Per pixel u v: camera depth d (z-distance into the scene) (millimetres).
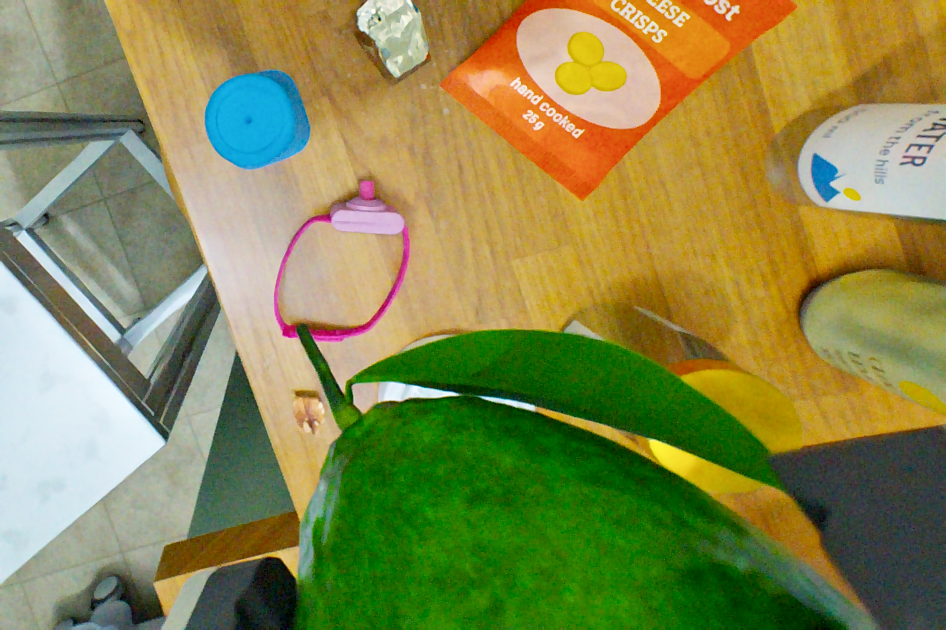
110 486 510
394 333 401
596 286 379
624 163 365
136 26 391
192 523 506
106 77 1321
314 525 64
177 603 77
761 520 389
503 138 372
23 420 511
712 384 289
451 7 364
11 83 1353
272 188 396
